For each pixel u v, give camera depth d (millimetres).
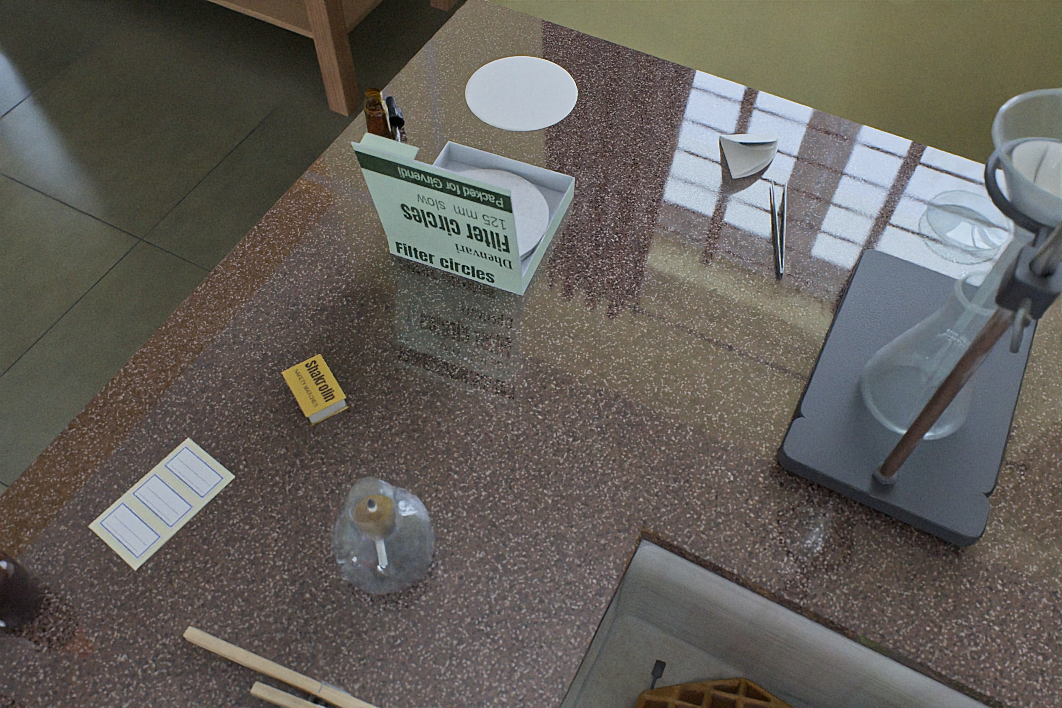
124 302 1952
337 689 622
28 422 1781
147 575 678
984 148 2145
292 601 667
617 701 833
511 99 984
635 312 819
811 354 794
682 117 969
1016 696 630
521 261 852
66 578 676
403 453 737
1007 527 701
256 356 791
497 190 690
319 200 898
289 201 897
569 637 652
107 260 2019
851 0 2031
